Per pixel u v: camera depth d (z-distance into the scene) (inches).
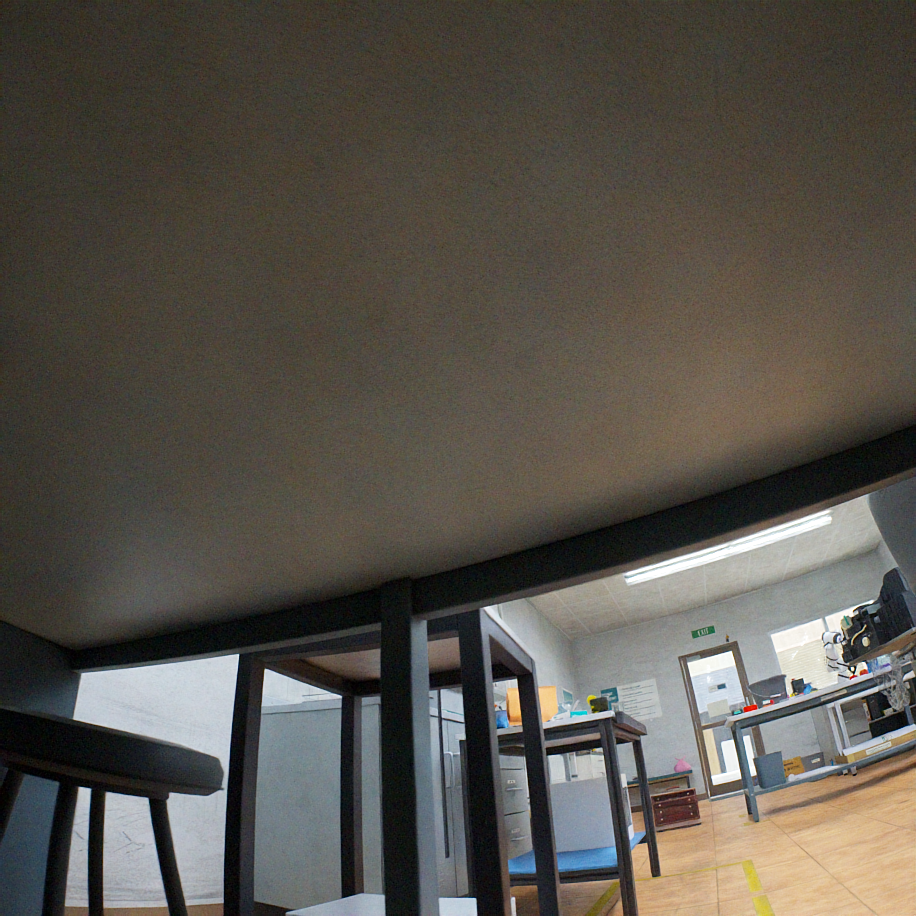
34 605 25.40
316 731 65.64
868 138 7.21
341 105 7.27
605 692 270.70
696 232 9.52
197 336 11.07
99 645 31.72
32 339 10.33
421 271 10.24
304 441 14.50
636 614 269.12
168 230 8.77
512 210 9.17
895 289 10.35
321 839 56.08
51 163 7.02
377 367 12.39
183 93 6.63
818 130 7.30
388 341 11.74
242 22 5.83
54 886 10.77
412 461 15.58
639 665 270.25
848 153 7.58
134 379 11.92
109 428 13.34
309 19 5.98
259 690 31.04
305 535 18.97
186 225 8.75
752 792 107.36
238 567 21.06
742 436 15.43
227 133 7.39
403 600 21.76
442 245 9.76
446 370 12.61
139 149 7.28
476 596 20.73
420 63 6.78
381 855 52.10
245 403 13.05
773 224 9.22
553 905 27.46
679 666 259.21
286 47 6.31
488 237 9.66
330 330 11.34
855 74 6.16
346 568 21.46
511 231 9.56
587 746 90.74
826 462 16.54
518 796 92.63
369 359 12.16
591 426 14.68
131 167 7.53
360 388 12.93
